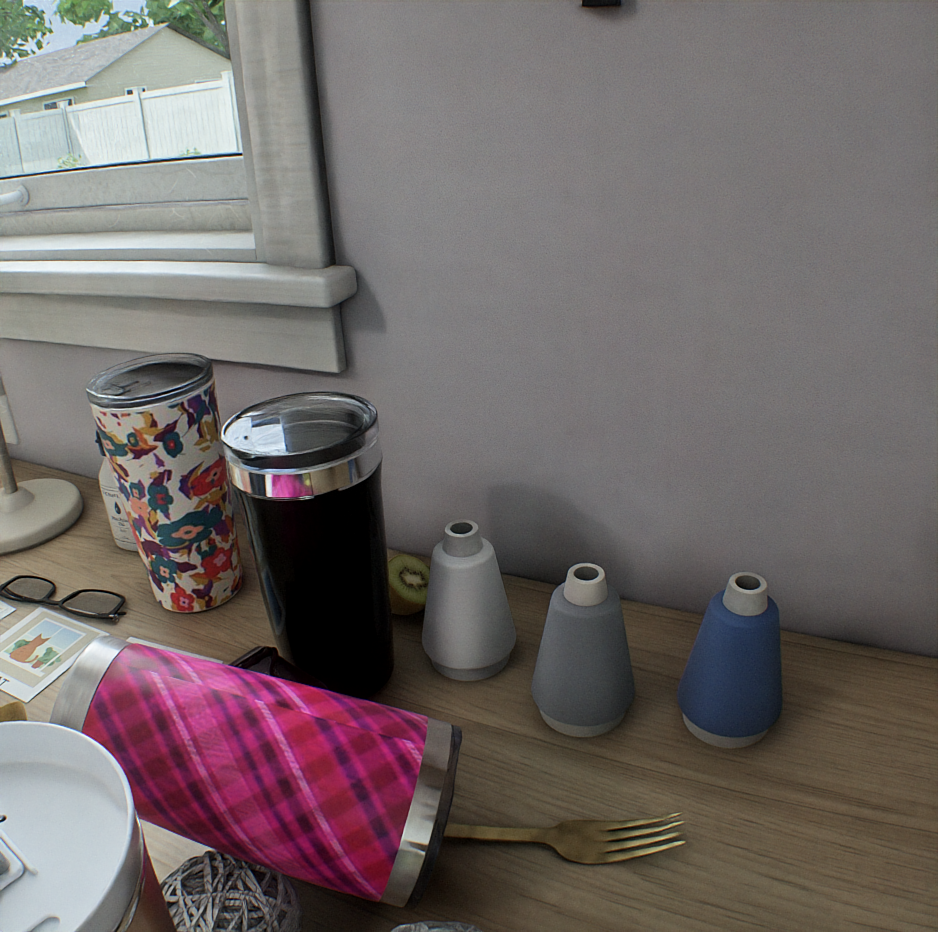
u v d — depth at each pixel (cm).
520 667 51.5
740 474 49.9
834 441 46.3
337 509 42.2
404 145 50.3
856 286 42.0
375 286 55.9
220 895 31.7
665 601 56.5
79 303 68.6
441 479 60.6
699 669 43.3
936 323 40.8
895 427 44.2
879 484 46.0
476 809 41.3
